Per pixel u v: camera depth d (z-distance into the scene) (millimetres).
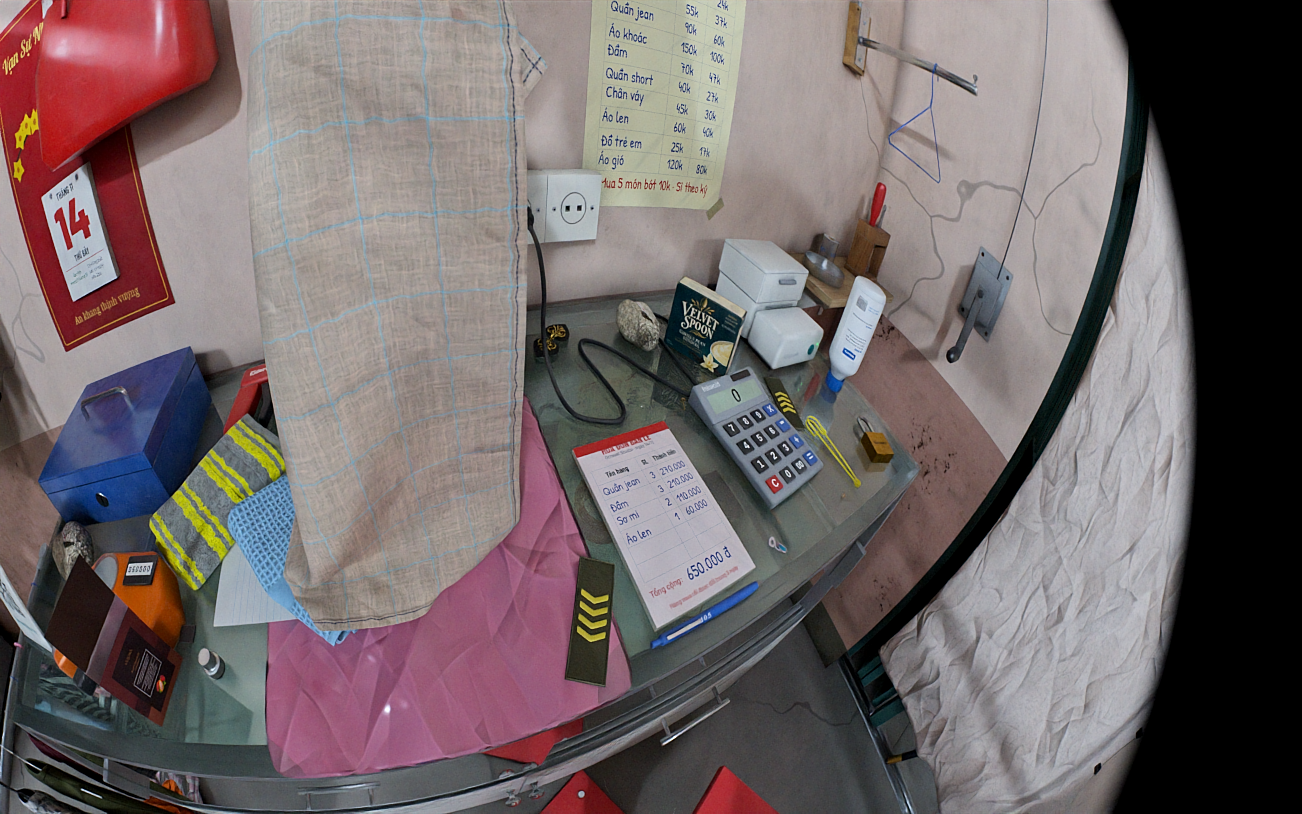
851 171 665
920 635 618
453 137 171
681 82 495
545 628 314
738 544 355
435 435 289
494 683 283
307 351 202
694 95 511
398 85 151
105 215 327
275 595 296
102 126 214
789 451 425
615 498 396
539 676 287
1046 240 227
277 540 329
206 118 340
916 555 700
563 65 451
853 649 1004
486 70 159
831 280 652
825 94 538
